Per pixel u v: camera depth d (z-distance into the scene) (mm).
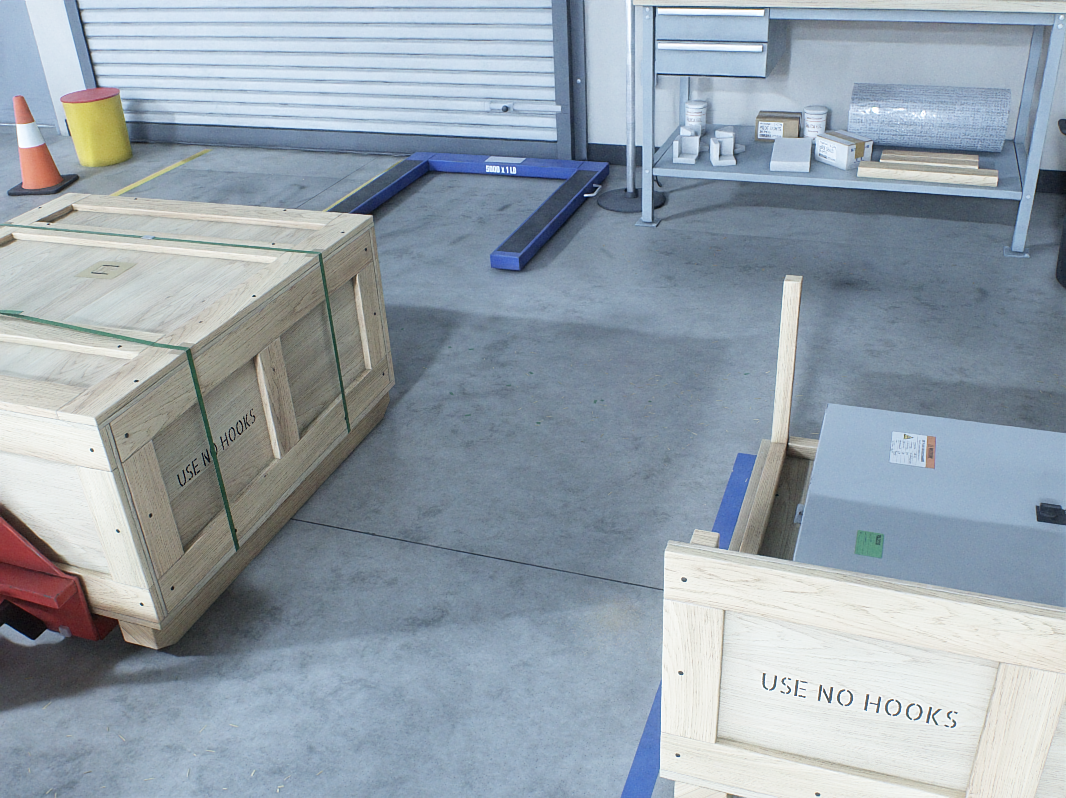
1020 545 1727
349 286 2630
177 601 2091
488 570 2312
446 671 2043
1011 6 3322
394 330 3427
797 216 4187
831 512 1836
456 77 4904
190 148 5564
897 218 4117
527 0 4603
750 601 1436
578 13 4586
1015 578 1655
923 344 3160
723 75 3831
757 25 3657
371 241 2669
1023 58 4089
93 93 5318
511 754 1853
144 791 1814
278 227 2668
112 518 1924
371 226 2658
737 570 1416
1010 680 1353
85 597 2089
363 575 2317
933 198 4305
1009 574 1665
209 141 5568
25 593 2013
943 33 4145
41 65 5778
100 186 5039
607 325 3381
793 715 1542
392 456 2747
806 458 2445
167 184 5005
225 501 2204
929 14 3454
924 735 1475
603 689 1981
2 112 6256
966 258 3731
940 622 1345
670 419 2844
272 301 2277
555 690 1985
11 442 1916
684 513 2463
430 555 2369
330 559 2373
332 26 4994
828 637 1445
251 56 5224
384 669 2056
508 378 3096
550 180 4749
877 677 1451
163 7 5257
